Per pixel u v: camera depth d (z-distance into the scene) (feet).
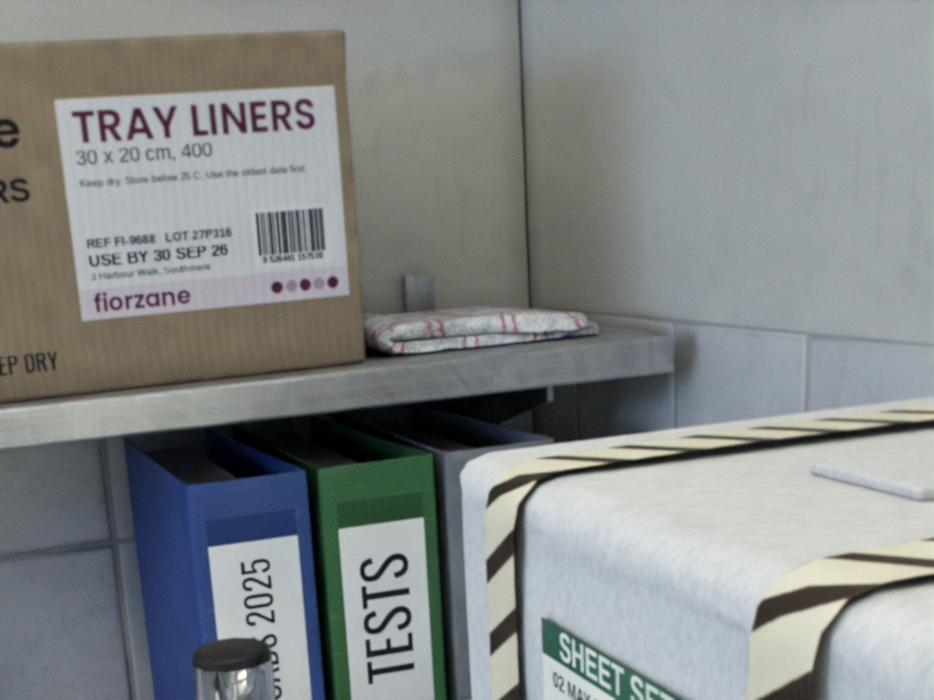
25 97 2.688
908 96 2.414
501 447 3.083
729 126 2.922
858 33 2.508
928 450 1.104
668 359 3.125
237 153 2.840
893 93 2.447
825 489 1.044
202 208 2.843
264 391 2.883
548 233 3.781
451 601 3.153
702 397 3.176
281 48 2.815
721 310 3.056
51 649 3.815
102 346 2.851
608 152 3.410
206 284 2.885
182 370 2.913
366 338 3.170
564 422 3.860
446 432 3.636
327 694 3.195
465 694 3.213
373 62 3.663
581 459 1.192
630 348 3.092
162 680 3.642
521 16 3.732
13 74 2.670
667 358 3.123
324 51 2.843
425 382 2.977
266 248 2.907
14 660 3.794
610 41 3.320
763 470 1.128
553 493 1.131
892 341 2.553
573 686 1.095
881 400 2.598
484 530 1.221
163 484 3.155
